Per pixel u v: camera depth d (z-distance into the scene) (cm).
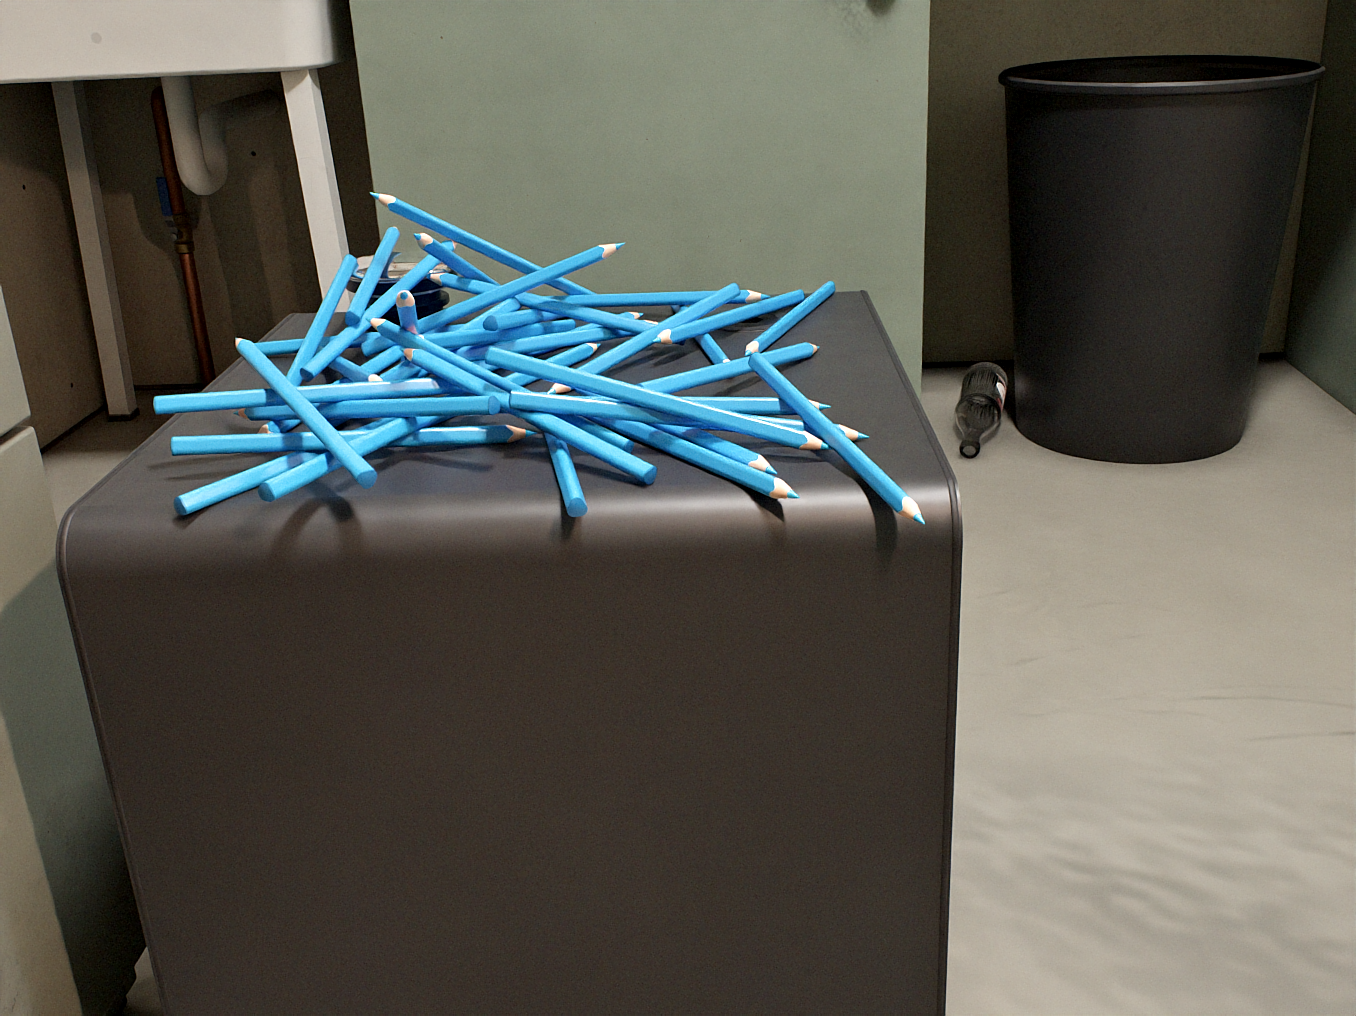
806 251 147.9
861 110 142.0
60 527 61.6
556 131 144.5
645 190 146.3
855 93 141.4
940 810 65.3
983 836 100.9
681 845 66.3
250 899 68.0
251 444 65.2
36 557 73.1
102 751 64.9
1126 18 191.0
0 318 70.2
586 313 83.2
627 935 68.4
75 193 192.5
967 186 200.9
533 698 63.3
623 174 145.8
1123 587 138.0
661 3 139.0
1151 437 167.6
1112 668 122.9
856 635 61.8
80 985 76.7
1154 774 107.2
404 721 63.9
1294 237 201.2
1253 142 152.5
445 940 68.8
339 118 202.0
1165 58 180.9
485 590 61.3
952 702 63.0
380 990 70.1
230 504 62.2
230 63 143.2
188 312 214.7
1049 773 108.0
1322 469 165.1
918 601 61.1
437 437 67.1
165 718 64.1
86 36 142.8
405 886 67.5
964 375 207.2
